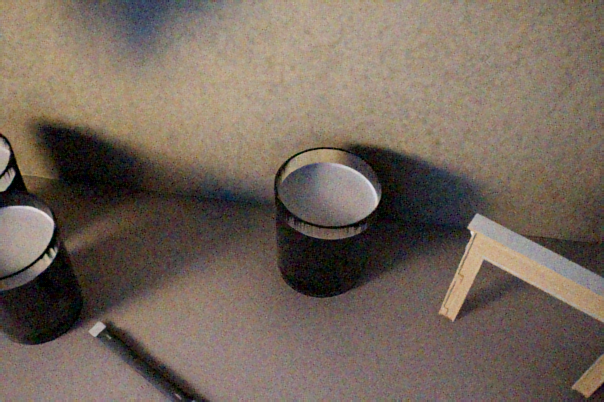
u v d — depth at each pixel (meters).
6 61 0.485
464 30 0.405
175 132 0.519
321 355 0.474
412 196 0.537
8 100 0.519
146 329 0.487
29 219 0.451
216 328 0.489
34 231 0.444
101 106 0.509
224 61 0.455
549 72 0.419
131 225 0.554
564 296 0.402
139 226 0.554
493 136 0.471
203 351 0.476
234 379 0.461
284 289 0.513
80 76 0.486
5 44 0.472
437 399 0.451
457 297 0.473
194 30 0.438
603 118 0.441
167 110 0.501
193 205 0.570
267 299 0.506
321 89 0.462
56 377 0.459
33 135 0.548
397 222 0.560
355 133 0.491
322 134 0.497
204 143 0.525
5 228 0.445
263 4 0.414
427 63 0.430
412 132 0.481
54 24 0.450
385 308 0.502
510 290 0.513
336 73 0.449
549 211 0.525
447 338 0.484
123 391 0.453
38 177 0.591
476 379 0.462
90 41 0.458
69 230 0.550
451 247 0.542
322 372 0.465
